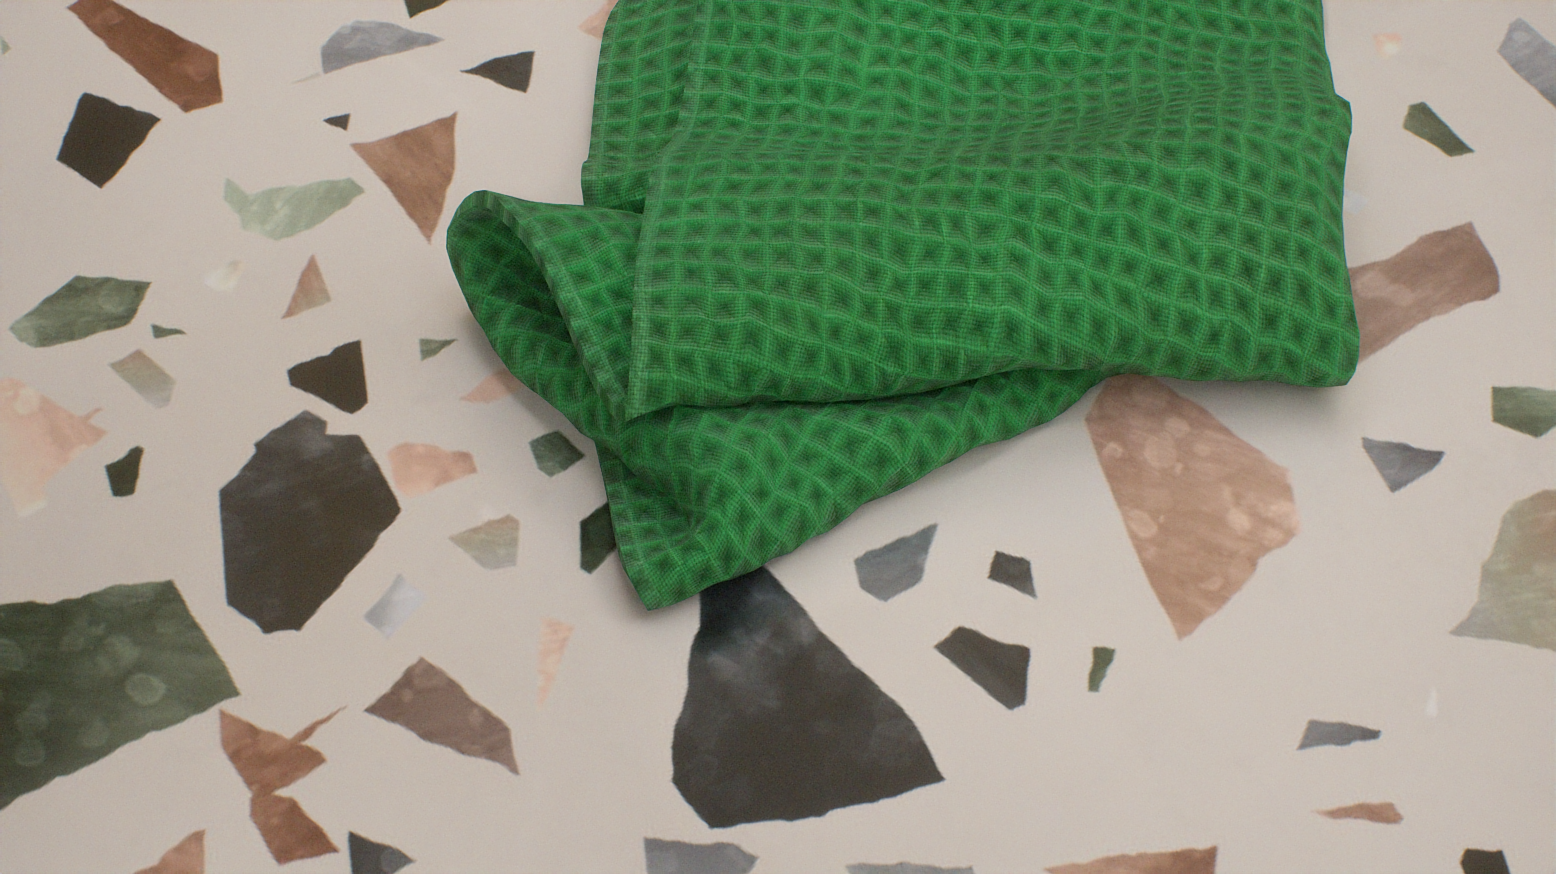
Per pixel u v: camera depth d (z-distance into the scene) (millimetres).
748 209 818
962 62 881
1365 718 769
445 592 789
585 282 807
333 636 781
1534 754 763
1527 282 854
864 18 884
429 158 879
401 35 908
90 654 777
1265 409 827
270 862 742
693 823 749
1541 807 754
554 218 817
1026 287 809
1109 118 856
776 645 780
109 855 743
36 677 773
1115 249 815
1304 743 764
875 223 813
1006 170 824
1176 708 770
